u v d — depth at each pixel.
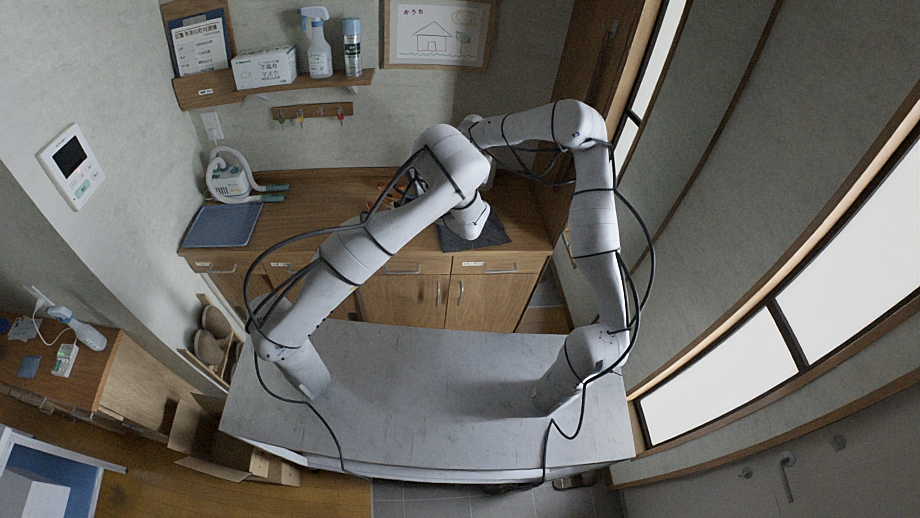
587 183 0.588
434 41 0.910
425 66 0.967
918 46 0.215
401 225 0.482
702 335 0.905
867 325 0.406
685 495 0.913
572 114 0.543
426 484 1.326
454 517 1.232
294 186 1.207
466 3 0.824
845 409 0.389
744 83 0.673
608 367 0.524
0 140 0.266
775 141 0.615
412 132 1.166
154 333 0.795
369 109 1.076
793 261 0.601
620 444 0.717
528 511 1.267
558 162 1.061
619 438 0.728
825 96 0.442
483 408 0.769
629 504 1.242
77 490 0.725
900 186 0.337
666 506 0.997
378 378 0.792
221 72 0.822
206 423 1.059
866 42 0.309
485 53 0.948
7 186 0.315
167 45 0.728
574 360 0.575
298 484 1.209
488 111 1.127
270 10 0.755
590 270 0.570
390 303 1.296
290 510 1.143
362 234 0.480
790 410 0.543
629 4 0.575
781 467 0.533
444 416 0.747
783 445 0.579
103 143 0.556
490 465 0.677
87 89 0.462
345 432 0.692
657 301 1.170
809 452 0.493
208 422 1.074
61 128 0.410
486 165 0.486
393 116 1.108
